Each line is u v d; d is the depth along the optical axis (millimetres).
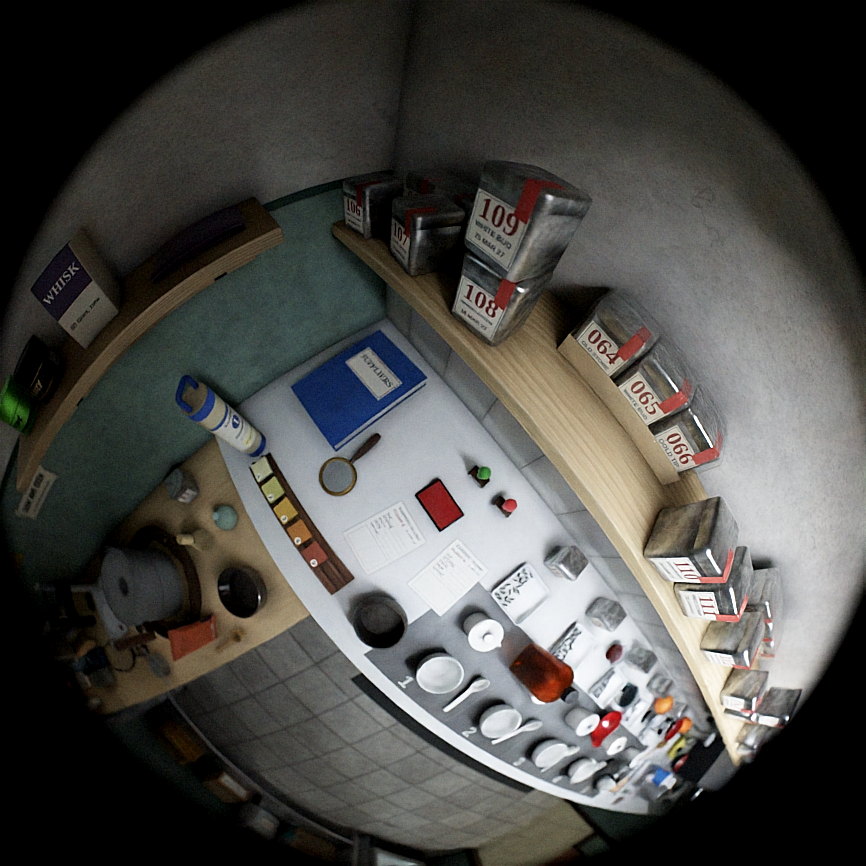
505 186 123
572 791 247
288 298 470
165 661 301
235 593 454
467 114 186
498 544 571
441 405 672
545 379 251
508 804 597
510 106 148
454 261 300
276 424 590
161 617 312
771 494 148
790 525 121
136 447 375
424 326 611
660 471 226
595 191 174
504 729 363
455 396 687
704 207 99
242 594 457
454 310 250
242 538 522
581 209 128
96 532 327
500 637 432
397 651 452
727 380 170
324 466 568
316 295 517
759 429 150
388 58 124
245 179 209
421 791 666
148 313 156
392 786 669
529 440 535
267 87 94
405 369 654
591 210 194
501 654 474
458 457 631
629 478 228
